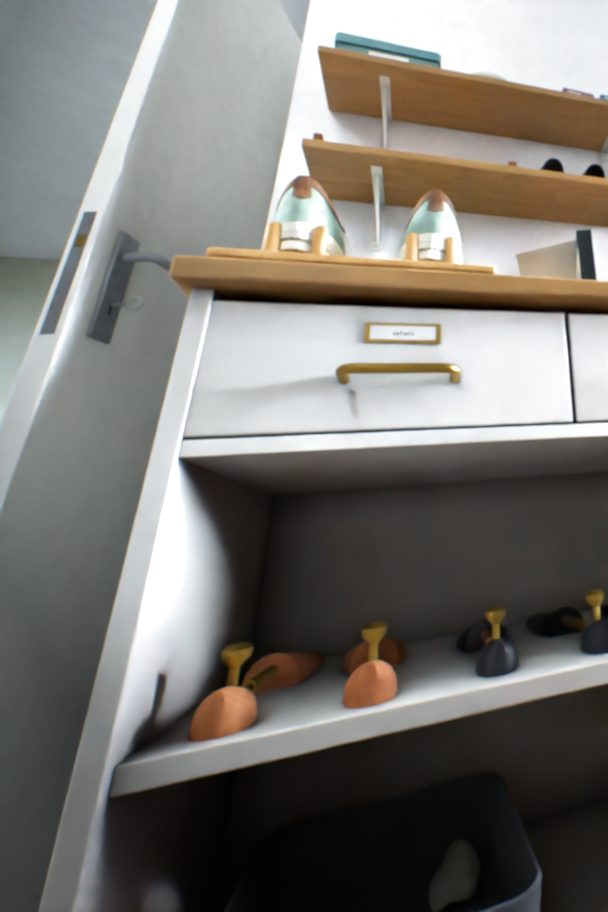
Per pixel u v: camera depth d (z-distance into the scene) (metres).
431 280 0.529
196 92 1.137
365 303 0.538
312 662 0.550
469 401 0.511
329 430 0.460
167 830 0.424
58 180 2.780
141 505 0.394
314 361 0.480
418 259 0.559
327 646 0.660
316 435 0.455
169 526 0.406
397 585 0.712
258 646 0.638
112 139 0.937
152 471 0.405
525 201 1.015
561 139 1.172
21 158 2.614
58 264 3.422
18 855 0.672
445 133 1.099
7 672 0.675
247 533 0.598
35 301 3.294
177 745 0.368
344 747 0.625
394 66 0.950
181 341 0.449
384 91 0.983
